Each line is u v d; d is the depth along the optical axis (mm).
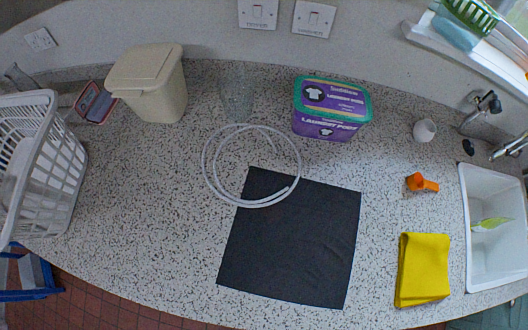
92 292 1127
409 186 470
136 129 543
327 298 395
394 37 380
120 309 1102
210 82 599
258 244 439
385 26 363
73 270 400
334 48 456
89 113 508
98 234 438
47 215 445
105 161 508
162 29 458
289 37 453
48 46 460
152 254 428
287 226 453
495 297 345
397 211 462
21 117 415
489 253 576
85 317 1051
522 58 322
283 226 453
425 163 510
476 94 406
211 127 542
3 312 917
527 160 576
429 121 499
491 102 356
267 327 376
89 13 387
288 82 577
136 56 417
